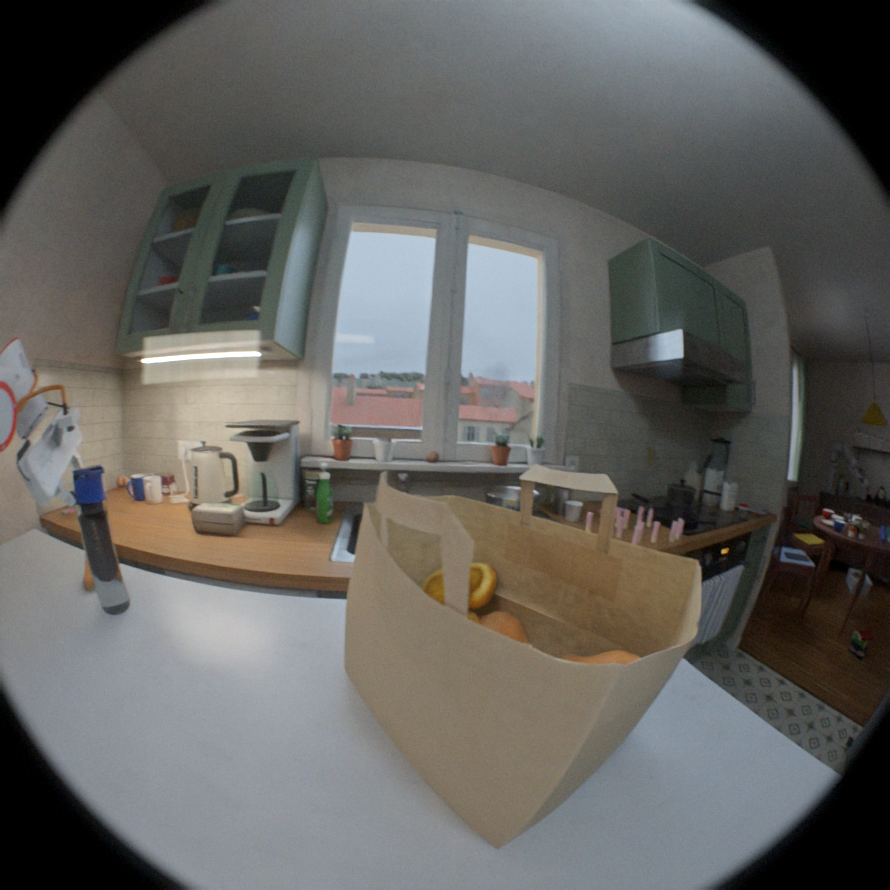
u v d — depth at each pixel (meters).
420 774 0.208
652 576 0.256
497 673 0.141
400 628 0.215
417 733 0.205
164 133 0.415
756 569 1.143
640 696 0.118
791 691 0.596
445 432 1.247
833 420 1.841
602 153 0.868
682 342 0.956
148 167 0.536
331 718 0.272
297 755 0.204
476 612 0.462
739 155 0.475
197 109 0.396
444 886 0.071
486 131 0.874
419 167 1.109
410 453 1.254
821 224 0.436
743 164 0.509
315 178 0.764
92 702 0.102
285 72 0.411
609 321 1.391
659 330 1.074
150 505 0.819
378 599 0.257
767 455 1.196
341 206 1.061
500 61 0.470
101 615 0.257
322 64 0.426
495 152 1.010
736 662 1.056
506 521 0.419
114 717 0.112
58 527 0.419
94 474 0.273
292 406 1.142
